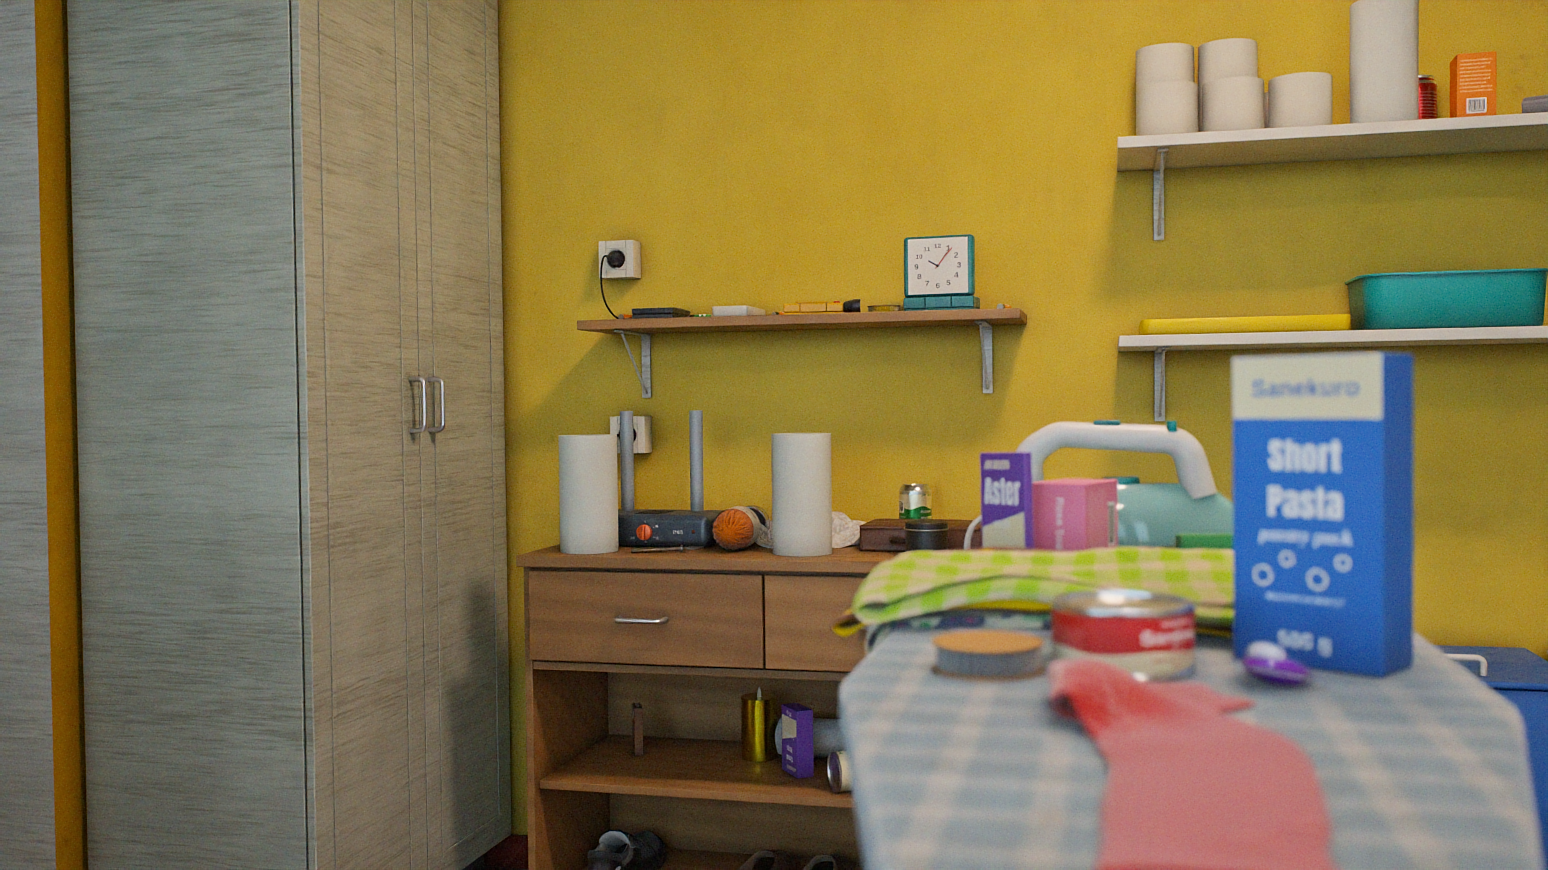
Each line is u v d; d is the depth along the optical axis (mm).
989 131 2732
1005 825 518
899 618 958
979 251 2743
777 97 2837
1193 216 2640
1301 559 810
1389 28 2330
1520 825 513
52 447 2319
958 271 2602
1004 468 1244
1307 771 578
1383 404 775
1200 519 1467
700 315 2823
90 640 2363
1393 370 785
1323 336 2345
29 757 2328
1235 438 837
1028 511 1215
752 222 2857
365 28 2432
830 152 2812
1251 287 2618
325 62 2307
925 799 553
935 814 533
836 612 2394
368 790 2427
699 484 2710
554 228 2966
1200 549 1098
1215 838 486
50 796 2320
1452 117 2348
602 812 2906
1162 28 2645
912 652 878
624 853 2649
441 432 2700
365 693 2419
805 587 2406
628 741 2876
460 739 2771
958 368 2759
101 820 2367
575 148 2950
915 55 2764
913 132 2769
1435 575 2551
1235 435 837
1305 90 2358
